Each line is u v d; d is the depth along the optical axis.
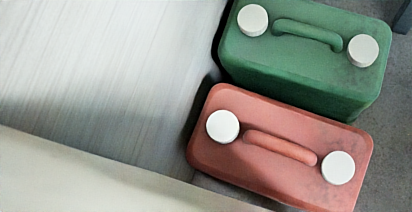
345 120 1.101
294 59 0.910
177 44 0.743
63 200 0.218
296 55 0.913
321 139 0.856
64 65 0.414
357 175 0.829
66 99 0.434
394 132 1.183
